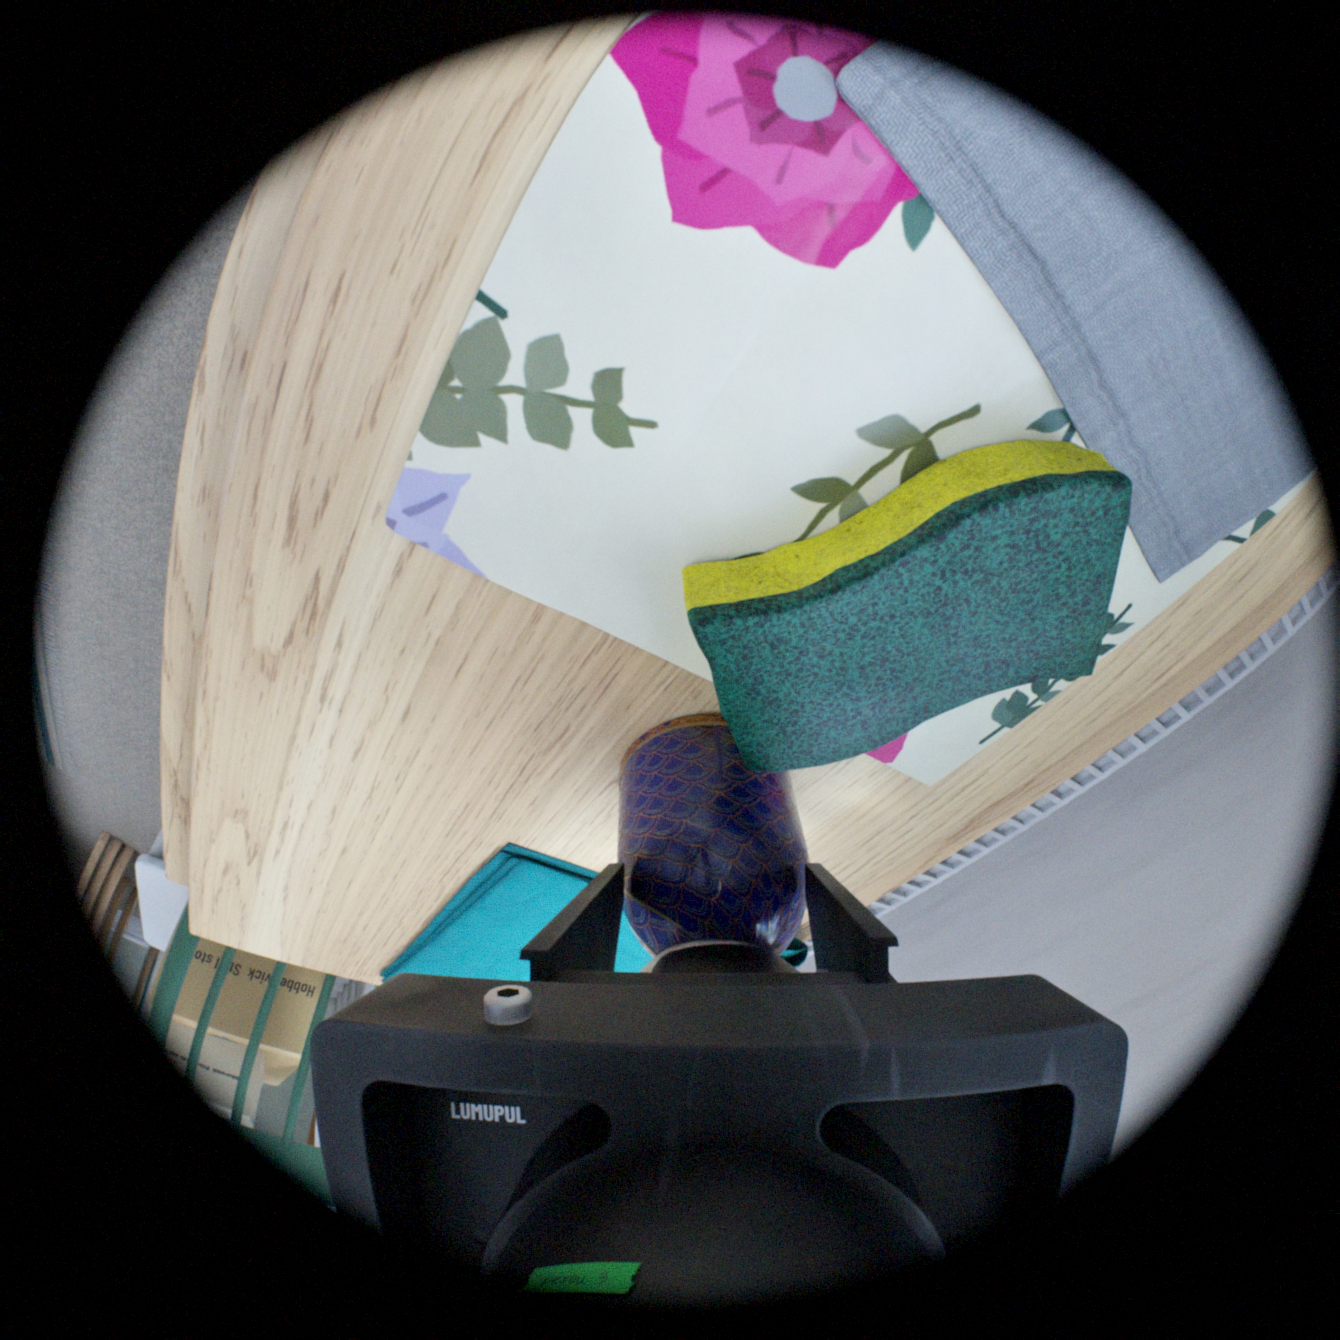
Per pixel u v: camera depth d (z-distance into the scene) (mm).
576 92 88
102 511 837
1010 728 209
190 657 198
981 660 151
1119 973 282
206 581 178
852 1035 62
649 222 103
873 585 131
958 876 395
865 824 246
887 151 96
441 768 205
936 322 118
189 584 178
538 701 186
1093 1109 57
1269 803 250
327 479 133
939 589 133
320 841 232
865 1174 57
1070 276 107
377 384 120
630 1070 61
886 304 115
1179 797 294
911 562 128
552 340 116
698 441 133
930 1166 68
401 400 123
